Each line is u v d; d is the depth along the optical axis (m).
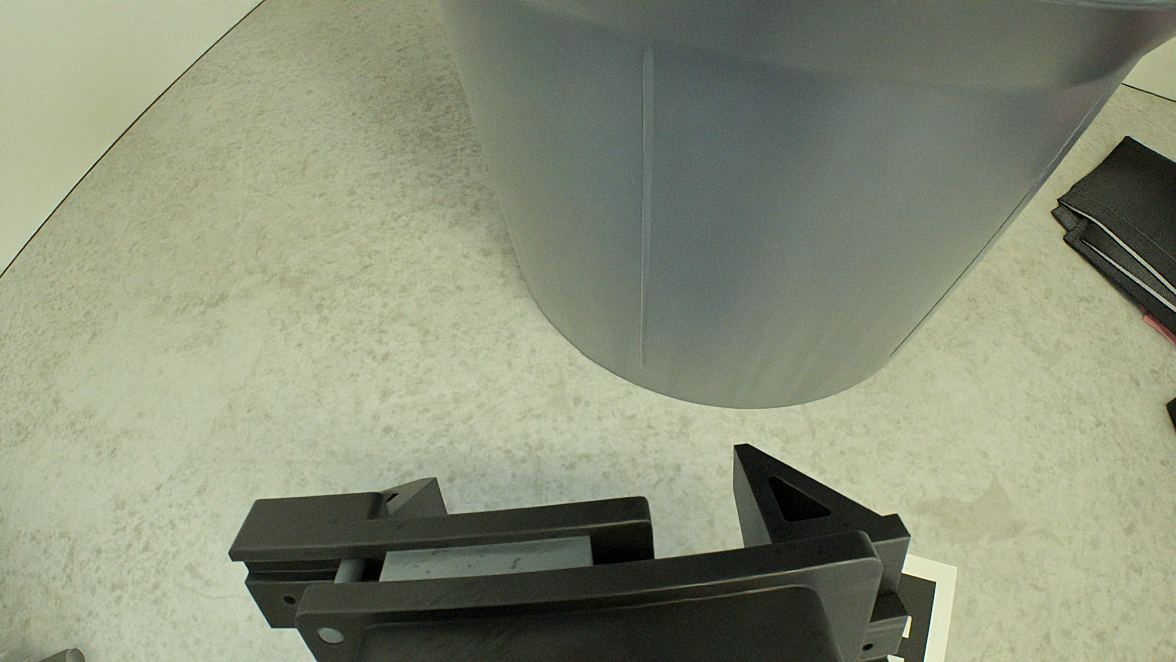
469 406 0.303
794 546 0.109
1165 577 0.235
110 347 0.330
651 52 0.140
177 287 0.352
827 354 0.246
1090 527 0.253
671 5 0.122
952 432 0.285
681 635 0.101
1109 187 0.357
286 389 0.312
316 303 0.340
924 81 0.126
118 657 0.238
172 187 0.401
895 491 0.271
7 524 0.271
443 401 0.305
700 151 0.161
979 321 0.318
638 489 0.278
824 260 0.188
